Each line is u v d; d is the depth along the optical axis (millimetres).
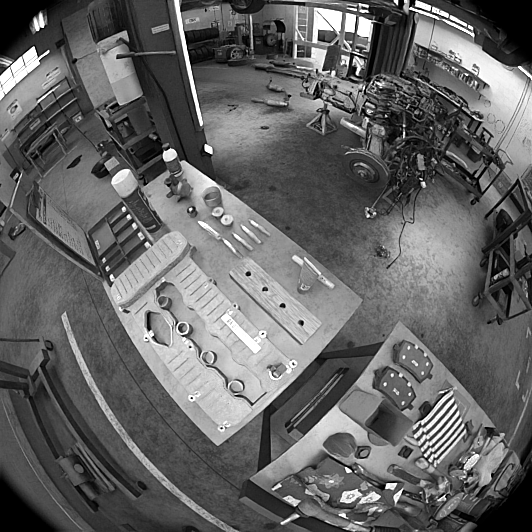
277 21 3899
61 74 2154
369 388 390
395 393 361
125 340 1252
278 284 527
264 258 604
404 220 1576
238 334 485
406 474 245
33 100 1952
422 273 1412
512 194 1870
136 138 1429
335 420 364
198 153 1400
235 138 2192
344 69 3413
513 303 1186
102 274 595
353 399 355
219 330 494
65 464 492
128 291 513
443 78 2098
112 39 392
